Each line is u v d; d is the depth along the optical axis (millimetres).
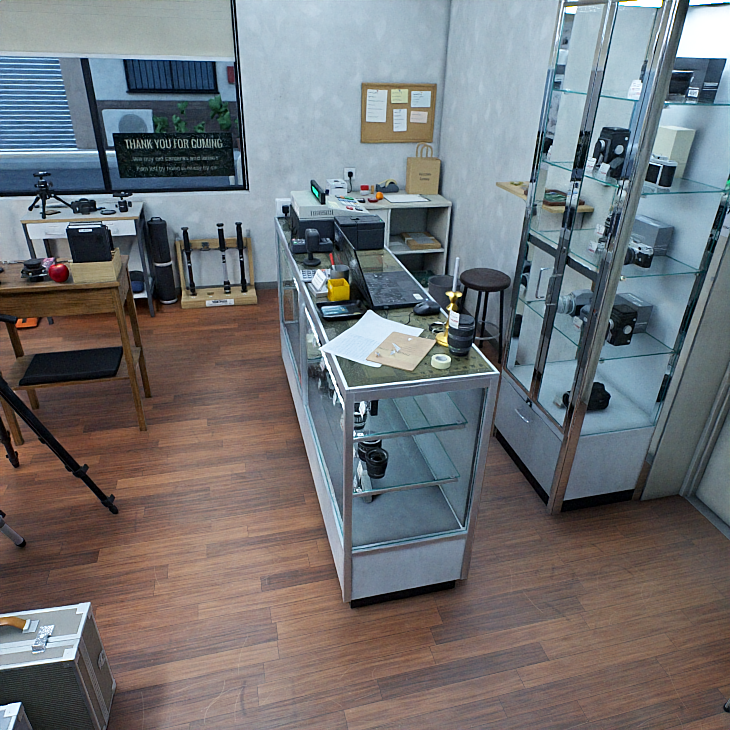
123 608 1974
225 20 3699
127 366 2684
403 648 1871
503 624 1960
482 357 1707
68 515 2351
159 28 3632
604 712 1707
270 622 1942
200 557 2179
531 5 2975
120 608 1974
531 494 2540
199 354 3591
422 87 4134
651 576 2158
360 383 1557
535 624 1963
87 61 3649
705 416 2358
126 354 2655
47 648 1433
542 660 1848
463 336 1658
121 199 3749
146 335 3802
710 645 1912
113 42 3608
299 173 4218
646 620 1989
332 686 1754
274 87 3905
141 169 4048
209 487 2522
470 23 3667
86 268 2428
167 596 2022
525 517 2413
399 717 1678
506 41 3254
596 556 2237
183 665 1800
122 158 3985
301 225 2607
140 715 1663
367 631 1922
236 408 3073
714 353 2194
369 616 1973
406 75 4077
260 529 2312
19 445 2741
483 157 3672
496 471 2672
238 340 3775
